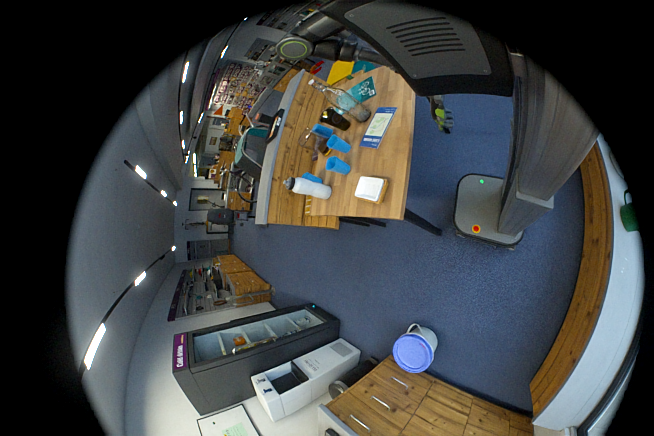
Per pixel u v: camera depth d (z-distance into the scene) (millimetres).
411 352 1149
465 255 1022
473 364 1043
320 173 798
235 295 2780
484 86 65
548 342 634
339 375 1615
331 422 772
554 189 140
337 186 731
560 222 504
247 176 3667
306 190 666
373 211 628
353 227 1647
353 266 1721
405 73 91
